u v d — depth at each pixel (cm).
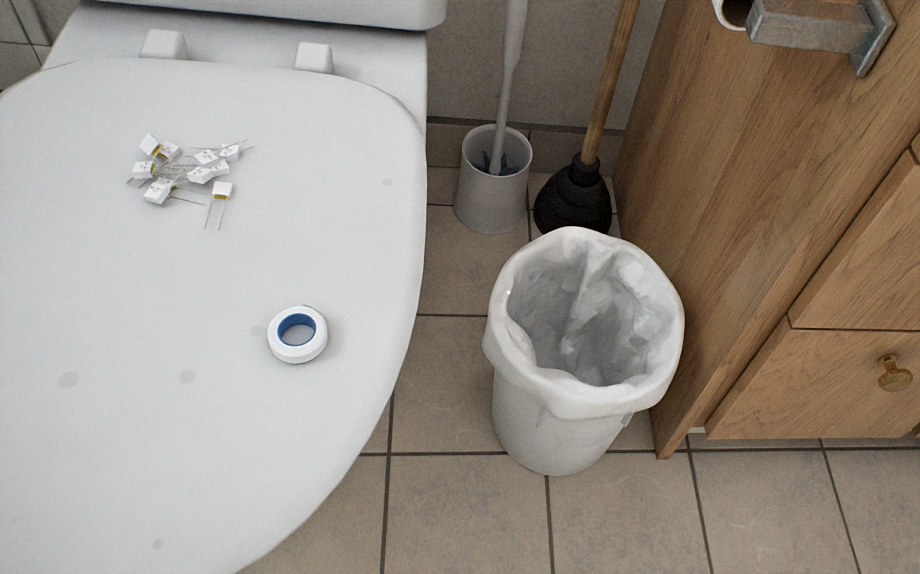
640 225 109.8
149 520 43.9
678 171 94.0
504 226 116.0
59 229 54.1
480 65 108.2
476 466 93.9
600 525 92.2
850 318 69.2
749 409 83.5
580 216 113.7
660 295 84.0
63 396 47.1
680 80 94.5
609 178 128.2
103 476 44.8
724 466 99.8
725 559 92.4
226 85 65.7
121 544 43.0
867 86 54.0
